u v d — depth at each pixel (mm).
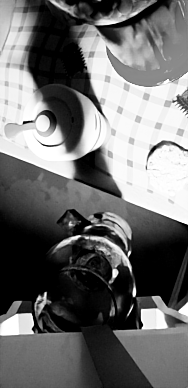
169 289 1275
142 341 92
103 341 87
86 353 86
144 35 254
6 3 457
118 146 392
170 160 350
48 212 1549
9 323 124
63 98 290
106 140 387
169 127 357
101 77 392
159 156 358
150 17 232
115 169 398
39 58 437
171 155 349
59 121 300
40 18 428
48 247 1577
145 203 384
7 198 1683
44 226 1573
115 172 398
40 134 310
